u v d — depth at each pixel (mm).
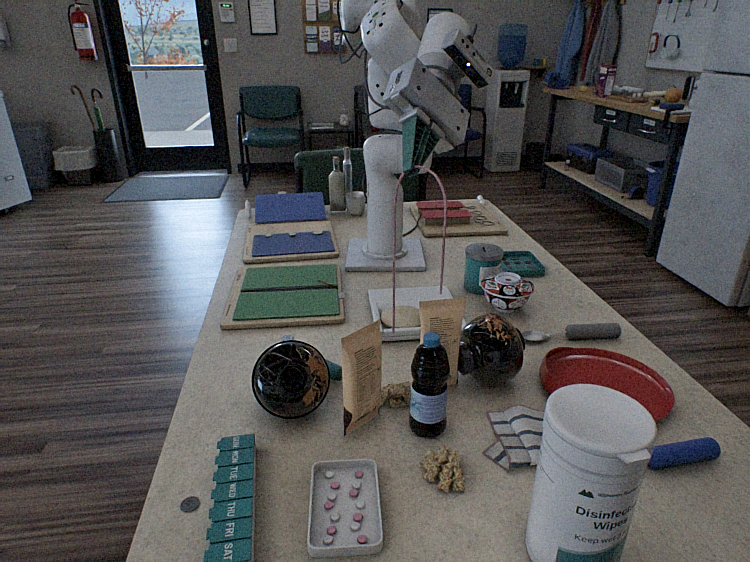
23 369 2241
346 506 680
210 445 786
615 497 519
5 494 1633
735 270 2601
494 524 660
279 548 629
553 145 5734
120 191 4728
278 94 5011
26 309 2727
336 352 1016
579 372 946
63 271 3162
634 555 621
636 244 3570
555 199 4537
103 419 1951
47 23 4603
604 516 530
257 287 1235
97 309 2727
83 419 1951
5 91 4774
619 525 541
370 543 631
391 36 812
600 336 1050
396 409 862
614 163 4518
